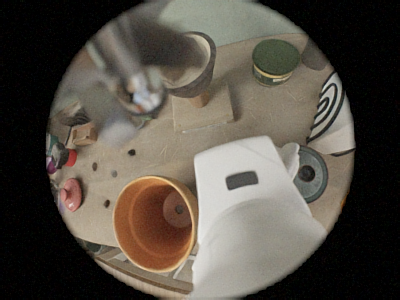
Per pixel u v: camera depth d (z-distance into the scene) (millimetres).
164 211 304
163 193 293
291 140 283
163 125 368
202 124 321
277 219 60
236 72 351
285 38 340
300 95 298
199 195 96
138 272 284
